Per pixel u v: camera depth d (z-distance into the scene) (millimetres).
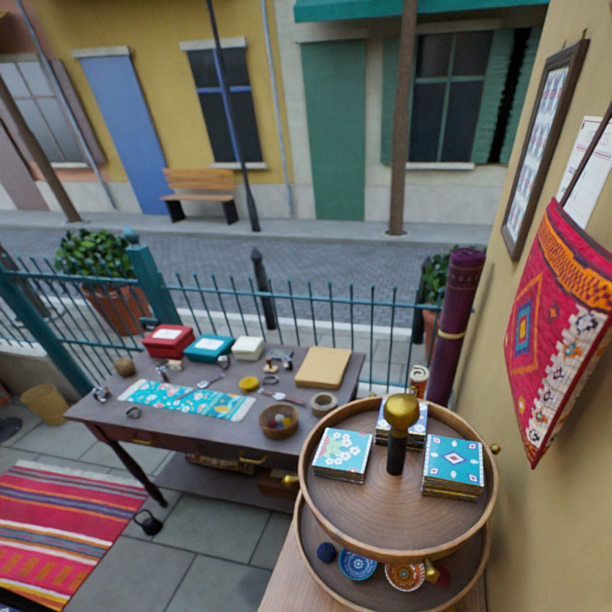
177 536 1770
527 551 528
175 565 1656
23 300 2006
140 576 1620
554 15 825
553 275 359
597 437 380
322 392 1393
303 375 1425
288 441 1190
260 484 1653
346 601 549
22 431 2393
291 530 818
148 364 1579
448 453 531
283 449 1162
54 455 2216
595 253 304
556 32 785
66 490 1999
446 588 590
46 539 1768
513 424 689
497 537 687
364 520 506
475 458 522
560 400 347
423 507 521
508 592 583
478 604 687
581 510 391
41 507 1915
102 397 1400
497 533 691
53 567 1656
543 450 396
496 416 831
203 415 1302
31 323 2105
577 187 534
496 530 701
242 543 1734
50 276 1831
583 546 377
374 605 572
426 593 585
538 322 379
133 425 1269
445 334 1319
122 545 1739
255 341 1591
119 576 1622
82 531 1798
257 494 1732
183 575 1619
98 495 1967
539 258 411
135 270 1647
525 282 453
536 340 382
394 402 460
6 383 2621
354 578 578
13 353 2313
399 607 569
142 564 1663
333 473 551
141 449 2240
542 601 455
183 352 1614
